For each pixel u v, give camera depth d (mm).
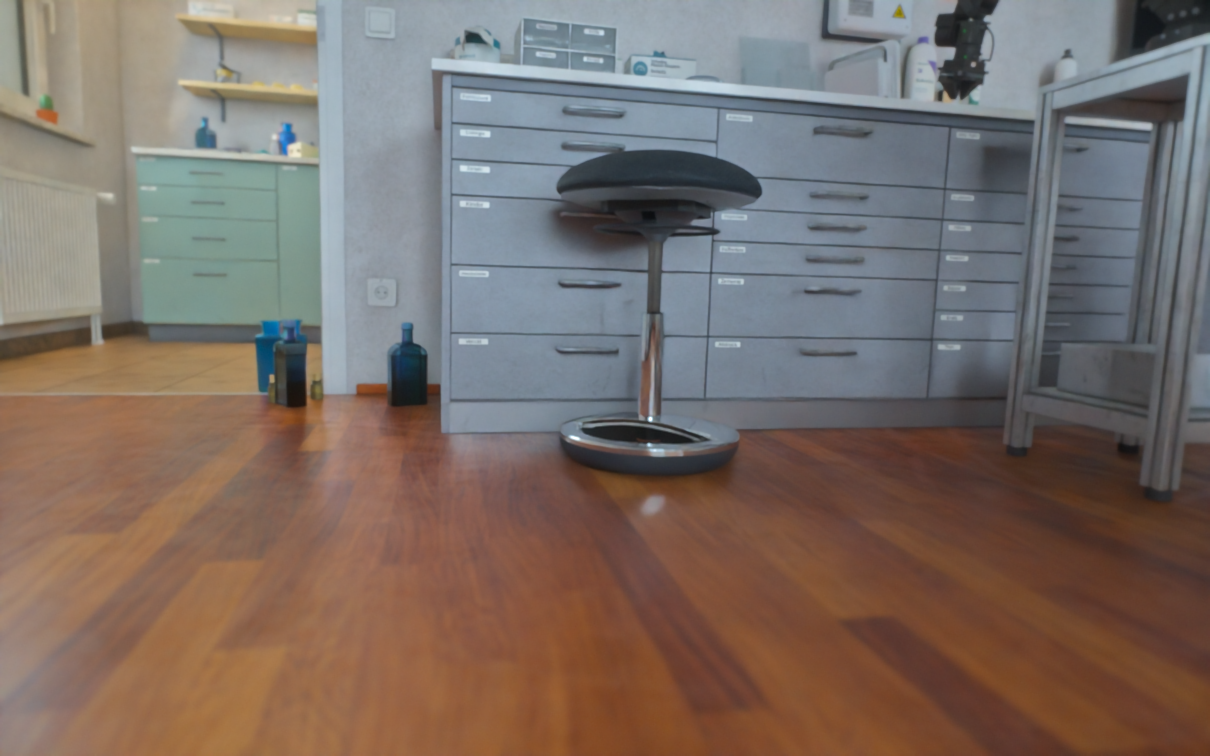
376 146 2123
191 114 3884
